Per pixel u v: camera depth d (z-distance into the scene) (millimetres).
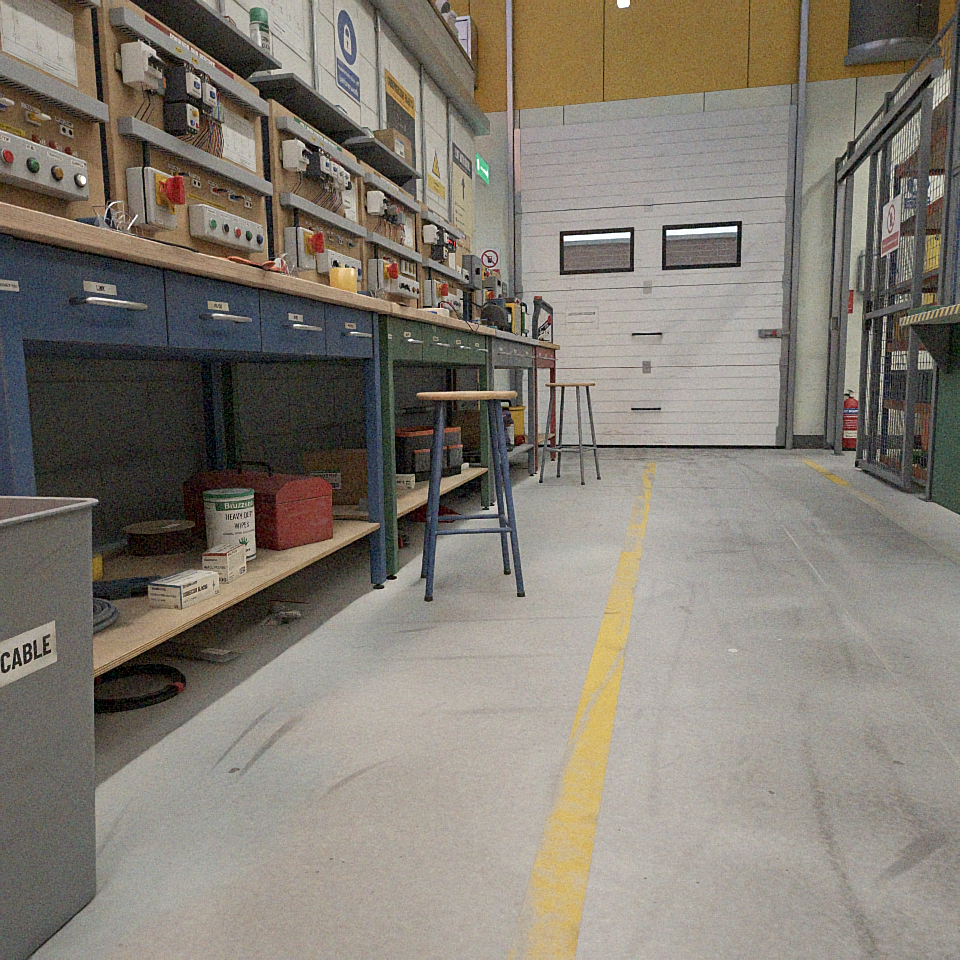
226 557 1761
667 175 6832
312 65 3389
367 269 3314
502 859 1099
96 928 973
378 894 1029
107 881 1064
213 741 1472
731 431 6987
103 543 2188
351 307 2269
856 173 6549
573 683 1724
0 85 1499
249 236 2276
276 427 3131
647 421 7144
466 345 3513
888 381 5139
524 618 2192
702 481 4922
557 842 1136
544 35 6977
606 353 7150
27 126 1564
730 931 951
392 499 2593
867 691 1657
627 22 6805
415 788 1293
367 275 3317
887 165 5015
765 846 1120
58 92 1588
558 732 1488
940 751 1391
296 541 2145
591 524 3558
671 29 6732
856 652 1887
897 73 6387
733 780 1303
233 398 2680
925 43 6222
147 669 1808
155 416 2395
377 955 920
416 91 4753
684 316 6952
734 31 6622
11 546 862
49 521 913
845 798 1243
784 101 6604
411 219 3860
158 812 1232
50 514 904
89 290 1235
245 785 1311
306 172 2713
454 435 3650
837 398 6302
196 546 2174
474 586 2535
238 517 1954
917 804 1222
